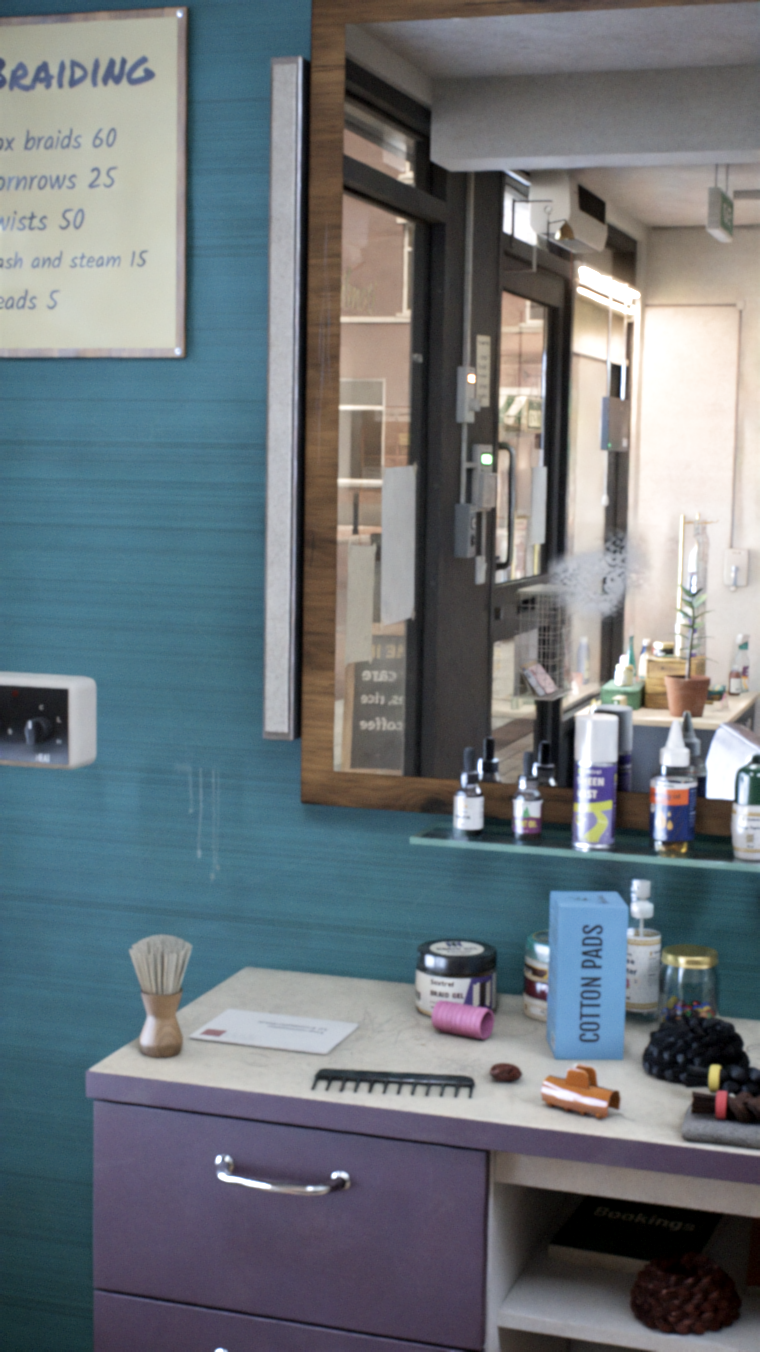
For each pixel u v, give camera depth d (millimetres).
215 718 2435
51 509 2477
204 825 2455
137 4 2370
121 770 2483
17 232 2440
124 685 2470
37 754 2112
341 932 2411
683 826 2168
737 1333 1937
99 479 2451
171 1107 2000
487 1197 1925
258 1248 1999
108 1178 2046
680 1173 1838
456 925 2363
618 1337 1940
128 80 2373
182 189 2366
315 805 2405
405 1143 1936
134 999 2511
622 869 2291
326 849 2406
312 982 2382
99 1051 2535
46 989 2550
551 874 2319
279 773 2416
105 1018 2527
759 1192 1851
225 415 2389
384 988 2361
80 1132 2556
